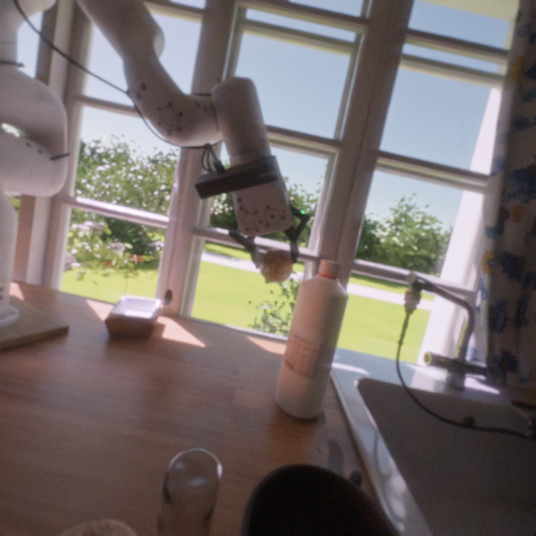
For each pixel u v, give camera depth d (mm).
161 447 316
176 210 722
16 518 219
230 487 287
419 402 527
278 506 229
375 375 588
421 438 568
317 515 235
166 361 495
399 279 694
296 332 421
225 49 655
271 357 602
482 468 569
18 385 361
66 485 254
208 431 355
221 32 648
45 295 657
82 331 532
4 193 432
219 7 643
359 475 246
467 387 628
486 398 593
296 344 418
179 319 696
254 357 585
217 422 375
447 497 529
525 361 648
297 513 234
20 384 364
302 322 414
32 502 234
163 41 447
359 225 683
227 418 387
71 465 274
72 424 321
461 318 711
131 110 753
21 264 746
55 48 341
